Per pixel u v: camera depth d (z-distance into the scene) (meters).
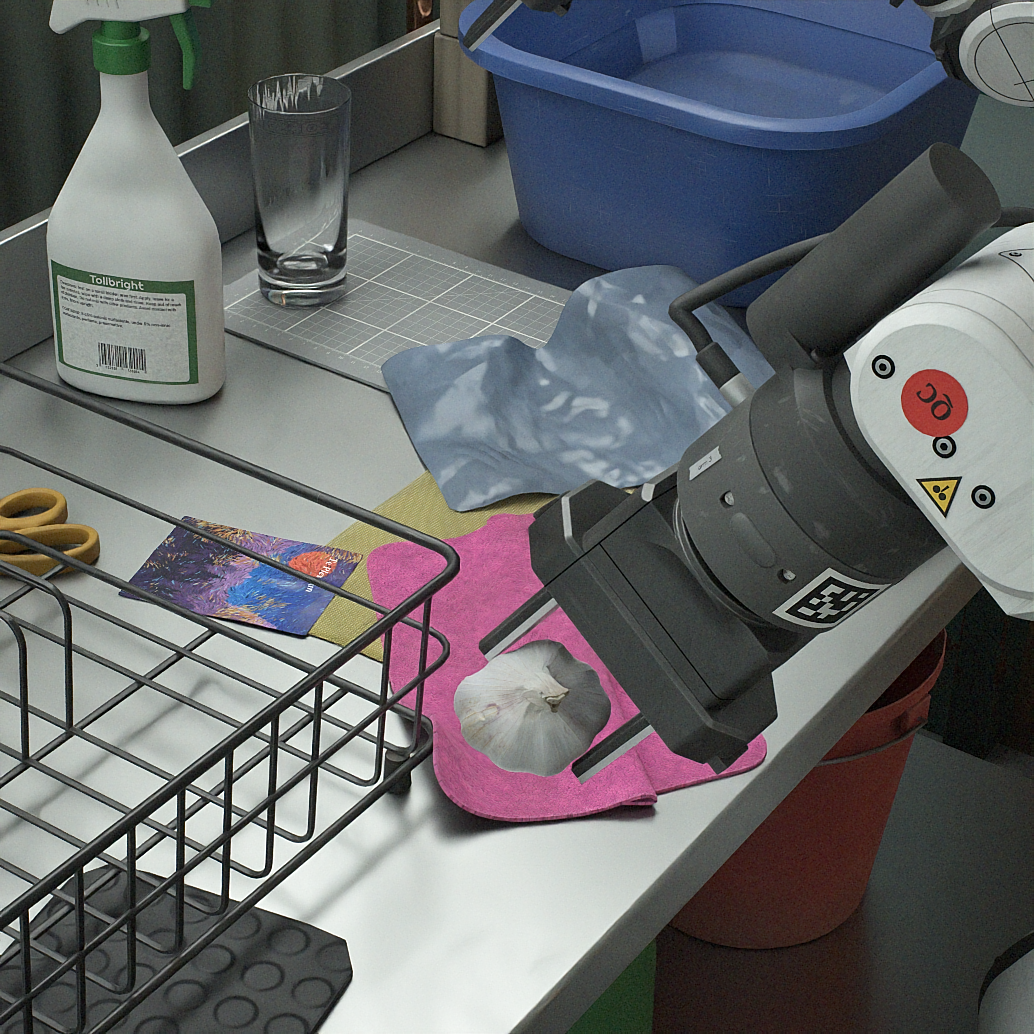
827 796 1.842
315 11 2.295
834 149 1.499
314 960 1.042
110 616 1.222
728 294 1.575
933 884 2.025
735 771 1.167
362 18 2.365
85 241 1.400
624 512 0.902
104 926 1.056
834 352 0.854
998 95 1.349
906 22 1.745
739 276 0.890
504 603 1.269
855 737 1.809
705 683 0.906
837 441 0.828
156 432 1.184
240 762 1.163
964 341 0.769
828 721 1.222
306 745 1.176
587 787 1.148
